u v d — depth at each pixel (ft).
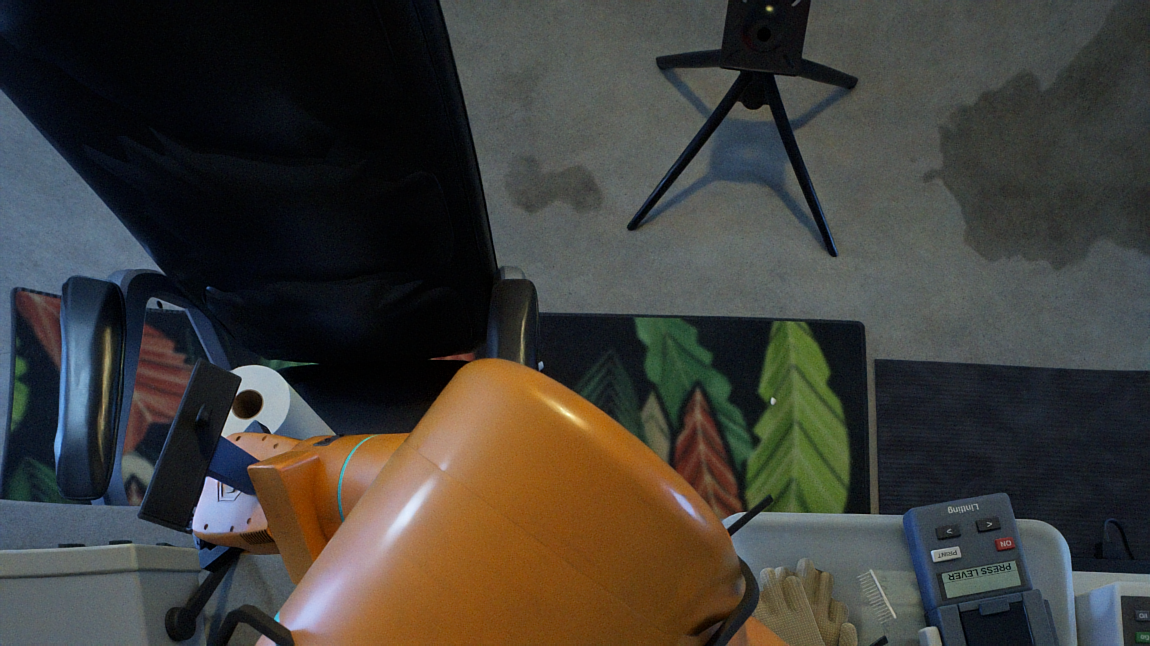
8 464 5.548
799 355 5.673
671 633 0.595
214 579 2.709
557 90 6.119
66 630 2.332
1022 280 5.805
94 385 3.210
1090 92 6.046
